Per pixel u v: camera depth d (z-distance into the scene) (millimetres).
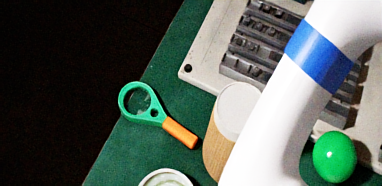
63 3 1896
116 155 696
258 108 356
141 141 709
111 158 694
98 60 1752
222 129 601
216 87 743
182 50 799
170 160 693
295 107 340
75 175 1514
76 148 1563
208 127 657
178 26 826
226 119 601
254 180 348
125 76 1716
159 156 696
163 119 714
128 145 705
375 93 740
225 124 597
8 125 1605
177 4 1901
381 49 785
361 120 714
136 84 749
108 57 1759
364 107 726
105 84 1697
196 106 741
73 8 1883
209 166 670
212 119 625
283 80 341
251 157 349
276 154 348
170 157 695
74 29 1827
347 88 719
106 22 1848
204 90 757
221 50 781
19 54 1762
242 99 617
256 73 729
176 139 711
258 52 759
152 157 695
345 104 704
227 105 612
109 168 685
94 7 1887
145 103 743
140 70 1730
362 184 676
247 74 731
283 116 341
